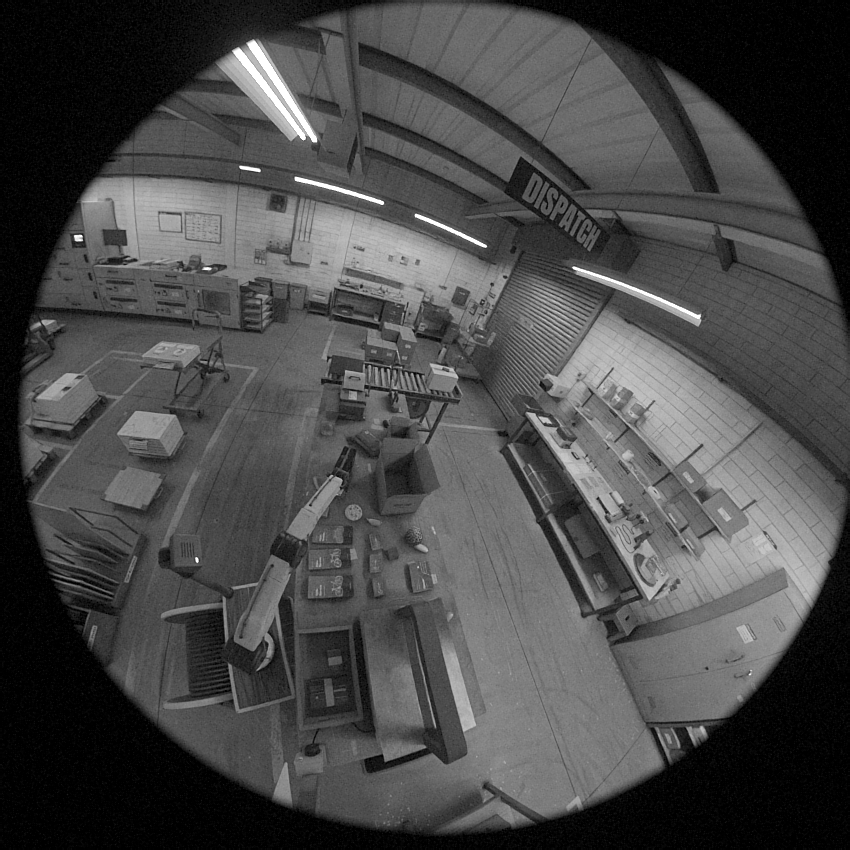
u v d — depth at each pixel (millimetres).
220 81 953
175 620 635
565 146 1400
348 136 1485
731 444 1417
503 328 4684
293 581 1419
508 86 951
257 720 669
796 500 850
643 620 1758
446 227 3480
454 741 351
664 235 1822
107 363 1769
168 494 1371
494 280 5481
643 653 1362
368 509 1284
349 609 853
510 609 1813
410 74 998
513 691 1241
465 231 3608
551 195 891
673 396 1979
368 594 935
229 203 3159
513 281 4696
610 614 1818
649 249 2135
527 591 2003
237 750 491
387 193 4027
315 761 303
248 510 1649
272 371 3084
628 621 1709
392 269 5265
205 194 2835
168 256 3270
